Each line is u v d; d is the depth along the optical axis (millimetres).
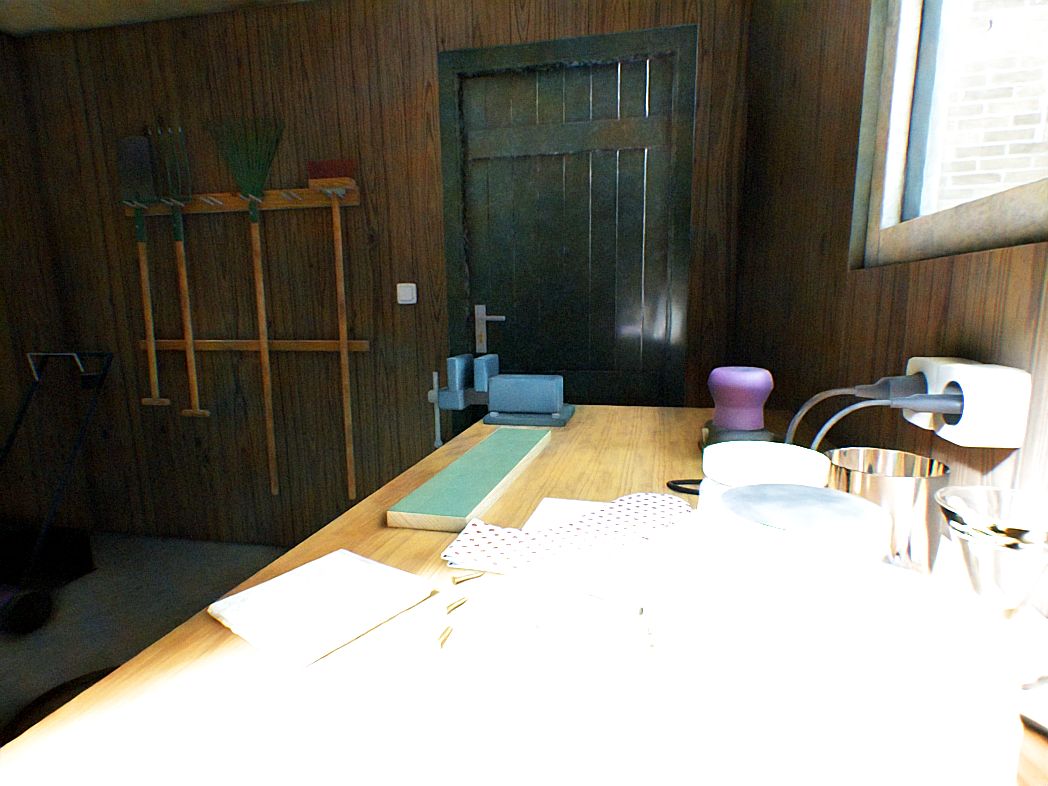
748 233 1822
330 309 2377
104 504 2819
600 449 893
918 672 177
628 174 2093
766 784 209
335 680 355
